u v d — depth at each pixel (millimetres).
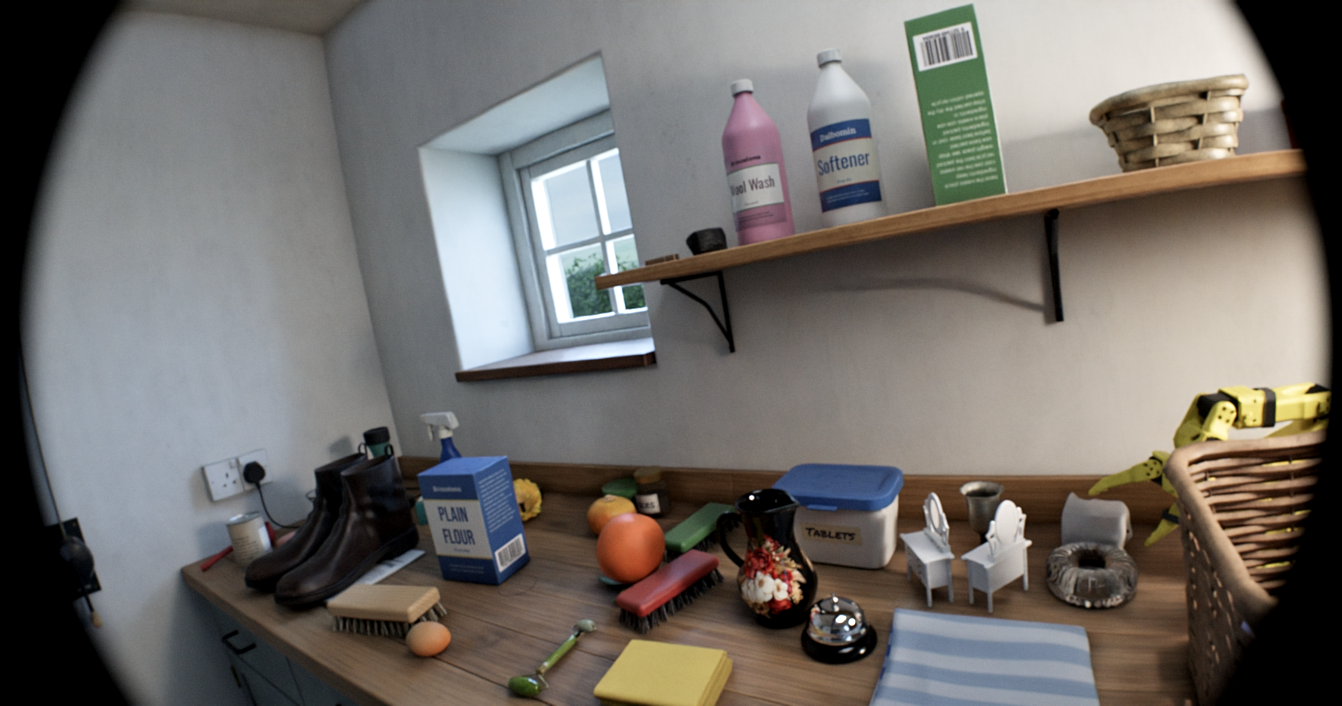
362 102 1477
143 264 1153
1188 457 463
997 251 763
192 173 1251
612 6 1014
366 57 1438
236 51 1340
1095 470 740
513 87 1176
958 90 583
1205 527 347
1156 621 517
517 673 658
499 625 774
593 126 1401
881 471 805
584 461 1261
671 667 593
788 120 885
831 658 582
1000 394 793
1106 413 722
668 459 1134
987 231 765
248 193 1364
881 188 721
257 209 1381
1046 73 689
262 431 1352
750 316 981
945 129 596
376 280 1577
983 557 615
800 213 902
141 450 1120
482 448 1450
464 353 1450
